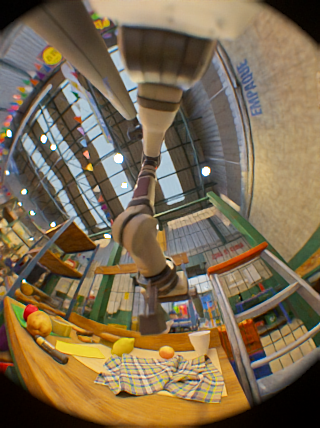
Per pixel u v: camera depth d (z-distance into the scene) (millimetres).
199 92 2195
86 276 763
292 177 830
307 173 538
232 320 153
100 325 303
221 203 863
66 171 5176
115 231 126
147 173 249
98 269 746
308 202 598
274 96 498
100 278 3893
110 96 129
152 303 86
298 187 752
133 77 56
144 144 219
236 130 1829
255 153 1529
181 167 4805
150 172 255
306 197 626
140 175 252
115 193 5537
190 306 328
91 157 4872
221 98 1594
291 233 979
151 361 89
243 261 362
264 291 1082
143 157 300
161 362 86
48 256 543
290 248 980
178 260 588
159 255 130
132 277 3466
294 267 798
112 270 696
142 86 77
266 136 1062
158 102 94
